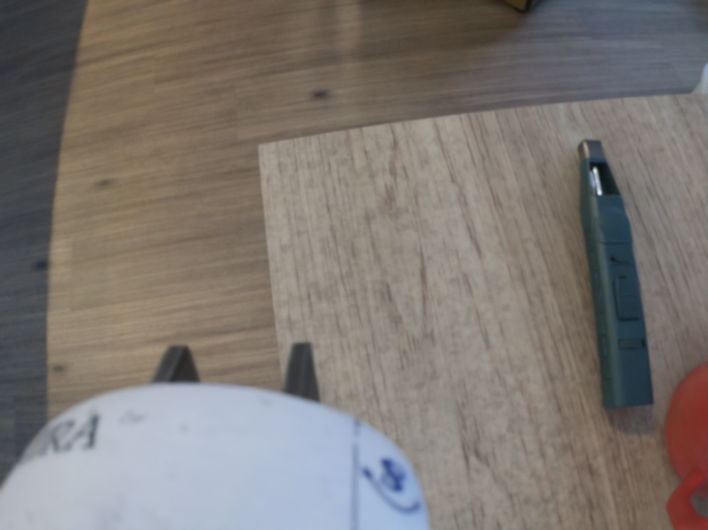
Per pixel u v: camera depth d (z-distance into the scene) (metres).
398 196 0.270
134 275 1.055
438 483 0.220
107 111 1.215
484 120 0.285
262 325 1.008
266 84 1.217
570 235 0.259
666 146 0.276
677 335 0.237
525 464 0.220
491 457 0.222
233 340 0.999
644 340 0.219
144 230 1.092
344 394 0.235
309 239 0.263
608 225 0.236
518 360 0.237
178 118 1.193
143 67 1.261
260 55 1.252
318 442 0.063
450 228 0.262
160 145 1.168
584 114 0.285
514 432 0.226
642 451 0.218
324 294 0.253
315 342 0.245
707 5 1.302
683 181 0.268
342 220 0.266
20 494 0.053
